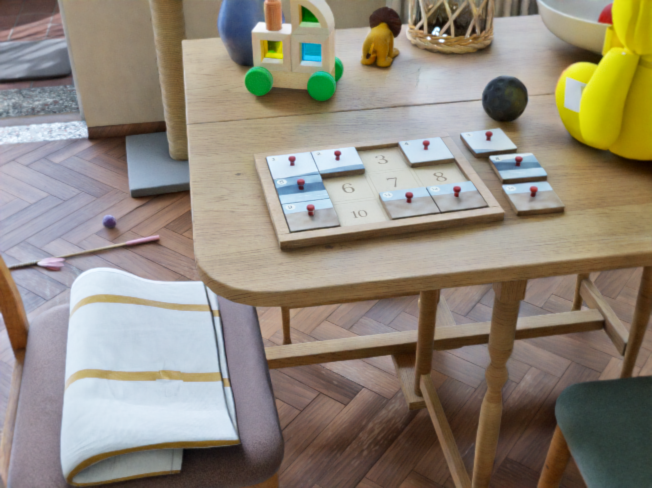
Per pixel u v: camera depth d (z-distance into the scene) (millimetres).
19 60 3363
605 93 1012
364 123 1225
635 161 1123
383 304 2066
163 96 2516
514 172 1085
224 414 1118
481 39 1434
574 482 1611
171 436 1043
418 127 1212
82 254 2254
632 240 971
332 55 1286
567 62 1400
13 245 2299
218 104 1284
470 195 1031
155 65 2722
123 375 1157
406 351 1769
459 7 1393
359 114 1249
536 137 1182
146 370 1172
